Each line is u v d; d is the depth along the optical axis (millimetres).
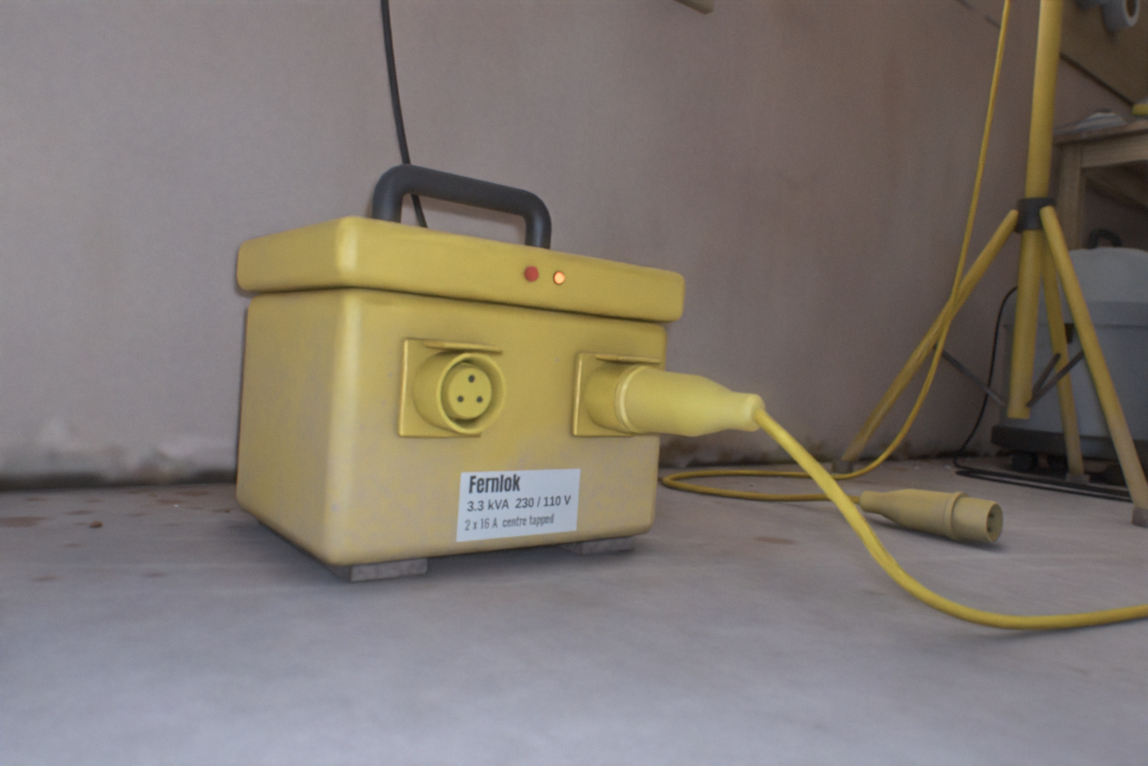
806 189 1468
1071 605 628
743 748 350
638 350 684
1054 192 2103
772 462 1469
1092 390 1509
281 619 470
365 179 955
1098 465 1942
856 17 1531
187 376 849
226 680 381
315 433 553
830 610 567
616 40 1176
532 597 548
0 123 739
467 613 504
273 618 470
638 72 1206
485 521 599
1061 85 2091
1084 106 2186
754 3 1354
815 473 506
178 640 426
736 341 1376
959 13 1759
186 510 739
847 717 390
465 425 545
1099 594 669
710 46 1296
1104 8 2172
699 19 1277
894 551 782
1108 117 1863
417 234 546
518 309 613
